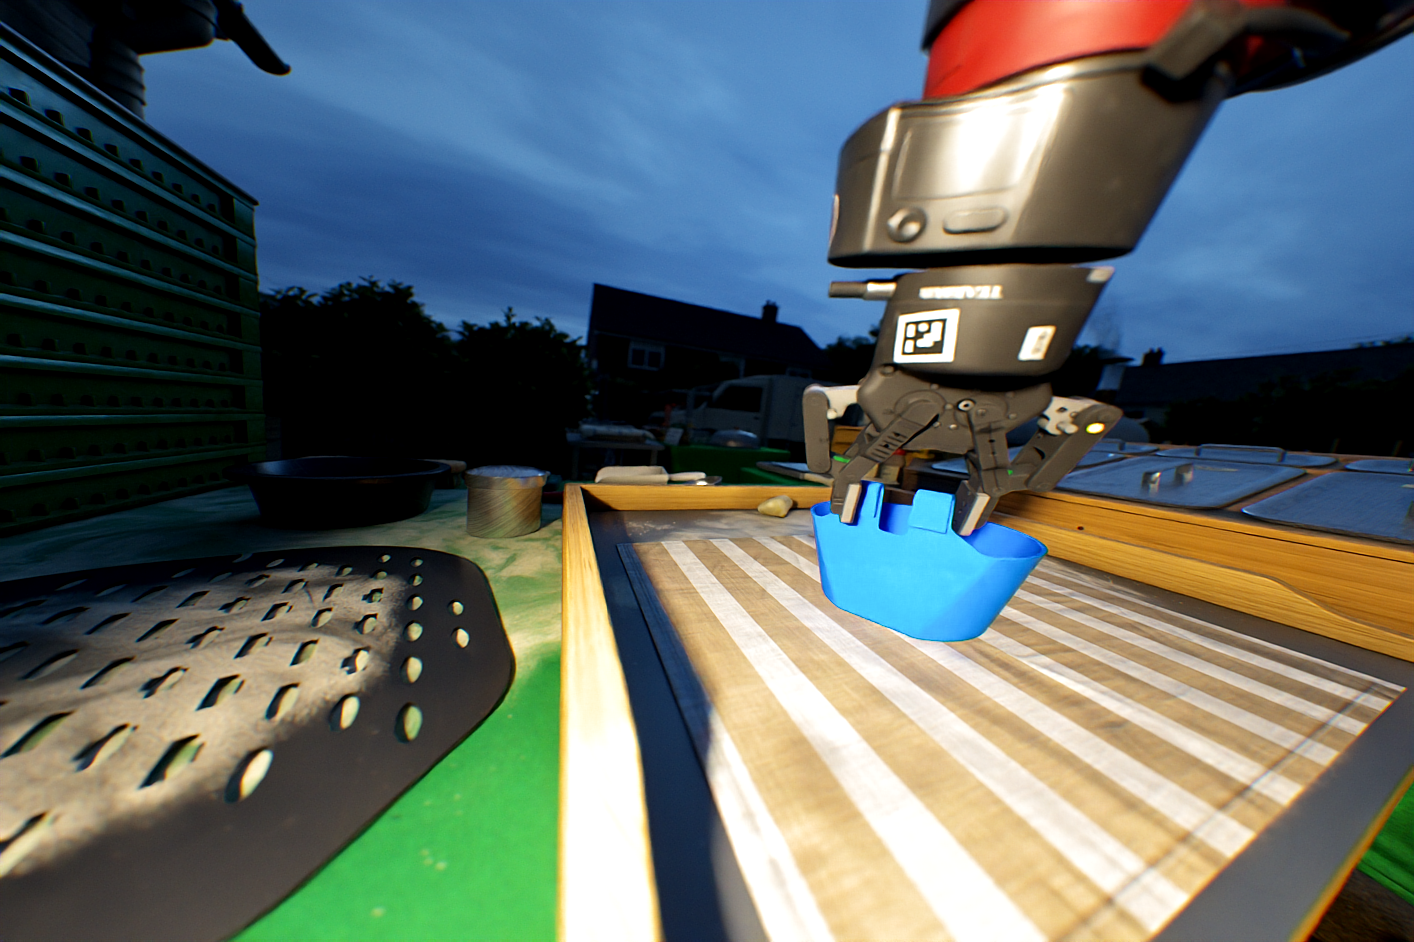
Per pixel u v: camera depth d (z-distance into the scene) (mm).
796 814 123
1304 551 360
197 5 1206
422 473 409
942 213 125
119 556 284
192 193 426
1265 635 286
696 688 177
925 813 127
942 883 107
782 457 2278
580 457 3632
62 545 295
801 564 353
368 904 102
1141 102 98
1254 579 323
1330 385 11234
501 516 383
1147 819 131
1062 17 95
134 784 124
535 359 3267
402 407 2861
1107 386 4444
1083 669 219
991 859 114
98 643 187
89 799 118
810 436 200
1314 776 156
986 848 117
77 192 321
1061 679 208
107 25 1148
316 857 108
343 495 367
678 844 113
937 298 141
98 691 159
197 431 452
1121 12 91
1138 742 166
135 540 314
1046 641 248
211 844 109
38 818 114
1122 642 255
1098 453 755
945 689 191
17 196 293
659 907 98
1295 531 366
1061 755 156
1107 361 4526
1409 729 192
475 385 3066
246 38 1391
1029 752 156
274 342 2637
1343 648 276
